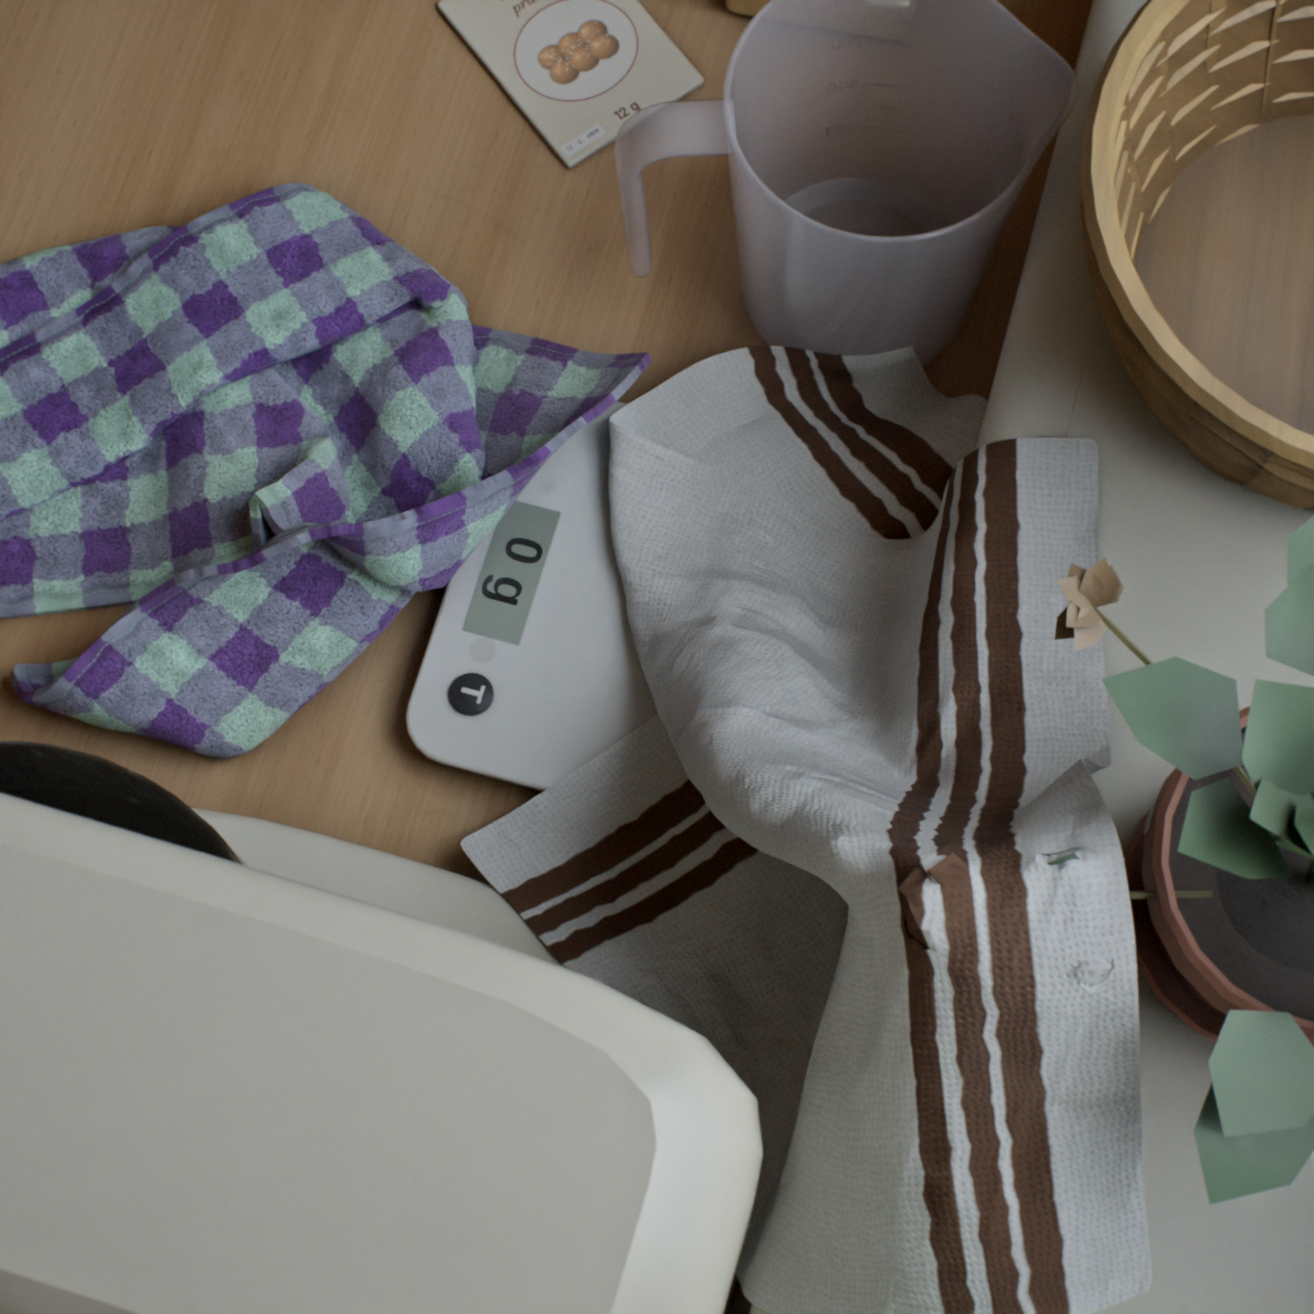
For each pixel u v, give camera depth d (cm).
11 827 52.4
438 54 98.3
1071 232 82.8
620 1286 48.7
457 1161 49.6
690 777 78.2
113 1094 50.2
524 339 92.7
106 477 91.9
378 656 89.8
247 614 87.2
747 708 78.5
